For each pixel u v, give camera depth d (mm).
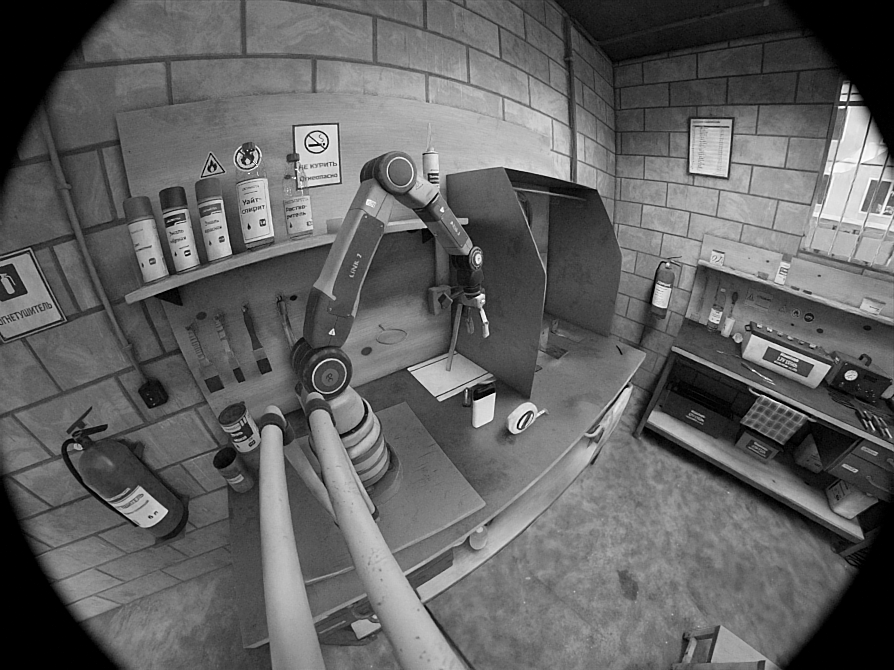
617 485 1276
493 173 694
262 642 224
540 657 553
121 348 405
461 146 845
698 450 1164
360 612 406
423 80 670
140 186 324
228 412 613
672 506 1040
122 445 404
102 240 309
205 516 677
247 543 383
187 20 227
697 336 1291
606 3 676
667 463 1318
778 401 731
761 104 648
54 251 233
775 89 553
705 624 469
